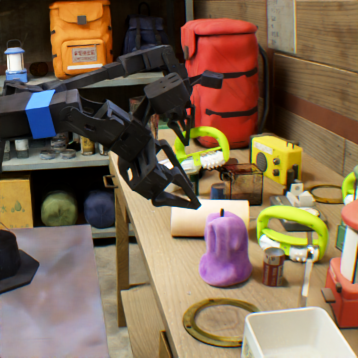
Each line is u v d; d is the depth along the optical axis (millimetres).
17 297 1034
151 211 1131
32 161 2605
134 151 638
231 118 1489
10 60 2572
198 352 634
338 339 524
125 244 1863
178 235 978
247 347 572
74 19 2483
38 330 912
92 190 2806
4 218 2646
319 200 1065
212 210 948
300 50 1424
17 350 855
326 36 1255
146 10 2853
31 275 1106
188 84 1102
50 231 1349
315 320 586
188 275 840
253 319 598
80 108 623
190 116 1099
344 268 648
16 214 2639
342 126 1196
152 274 859
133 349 1533
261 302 727
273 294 743
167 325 715
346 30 1148
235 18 1991
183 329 691
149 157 603
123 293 1876
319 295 716
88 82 1088
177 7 2839
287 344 599
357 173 785
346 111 1177
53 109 616
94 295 1017
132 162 637
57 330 907
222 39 1452
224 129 1496
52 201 2642
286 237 840
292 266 816
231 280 777
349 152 1170
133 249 2590
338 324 629
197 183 1184
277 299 727
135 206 1169
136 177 601
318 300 703
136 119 632
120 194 1473
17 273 1119
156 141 692
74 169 3045
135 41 2567
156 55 1096
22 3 2889
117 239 1861
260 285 775
